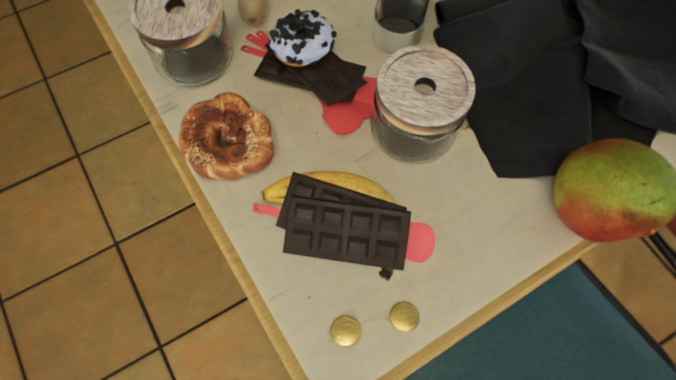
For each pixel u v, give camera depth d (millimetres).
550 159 577
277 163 593
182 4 580
